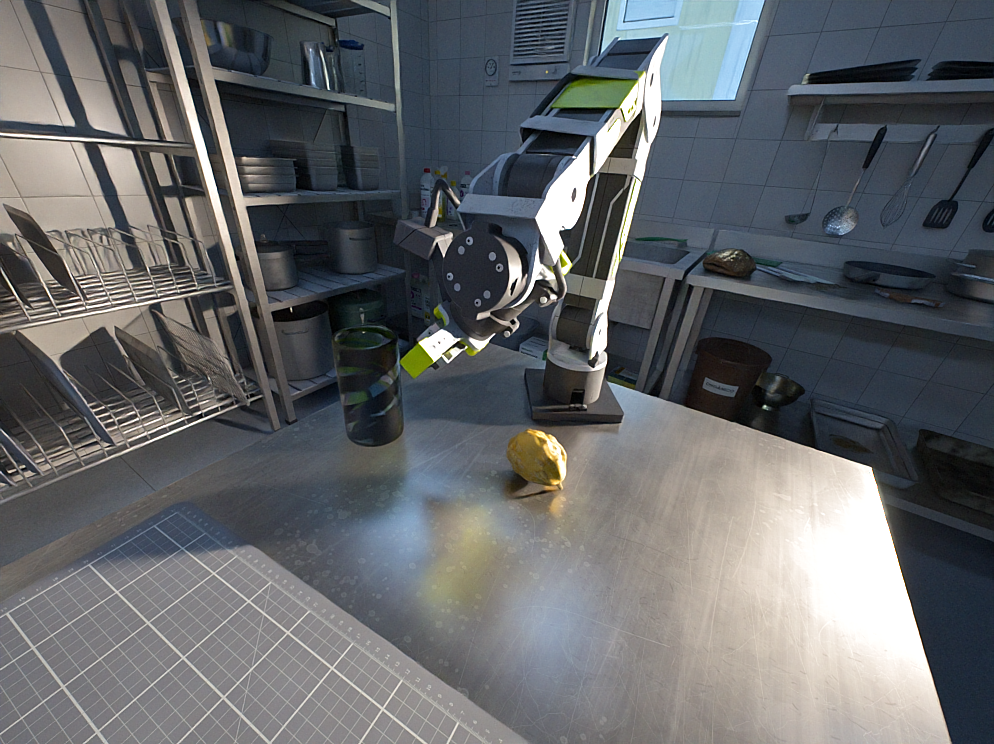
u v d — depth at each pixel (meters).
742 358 1.700
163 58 1.502
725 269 1.524
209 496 0.434
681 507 0.462
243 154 1.748
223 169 1.414
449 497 0.453
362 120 2.239
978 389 1.712
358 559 0.378
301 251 1.873
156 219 1.631
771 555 0.412
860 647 0.337
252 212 1.918
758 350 1.787
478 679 0.298
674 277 1.604
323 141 2.094
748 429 0.613
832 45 1.561
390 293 2.832
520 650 0.317
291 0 1.720
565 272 0.383
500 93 2.322
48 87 1.304
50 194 1.377
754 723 0.285
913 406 1.850
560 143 0.352
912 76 1.366
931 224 1.583
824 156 1.654
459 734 0.267
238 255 1.751
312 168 1.730
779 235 1.873
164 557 0.365
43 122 1.317
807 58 1.609
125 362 1.696
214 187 1.350
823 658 0.327
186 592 0.339
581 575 0.378
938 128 1.460
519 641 0.323
